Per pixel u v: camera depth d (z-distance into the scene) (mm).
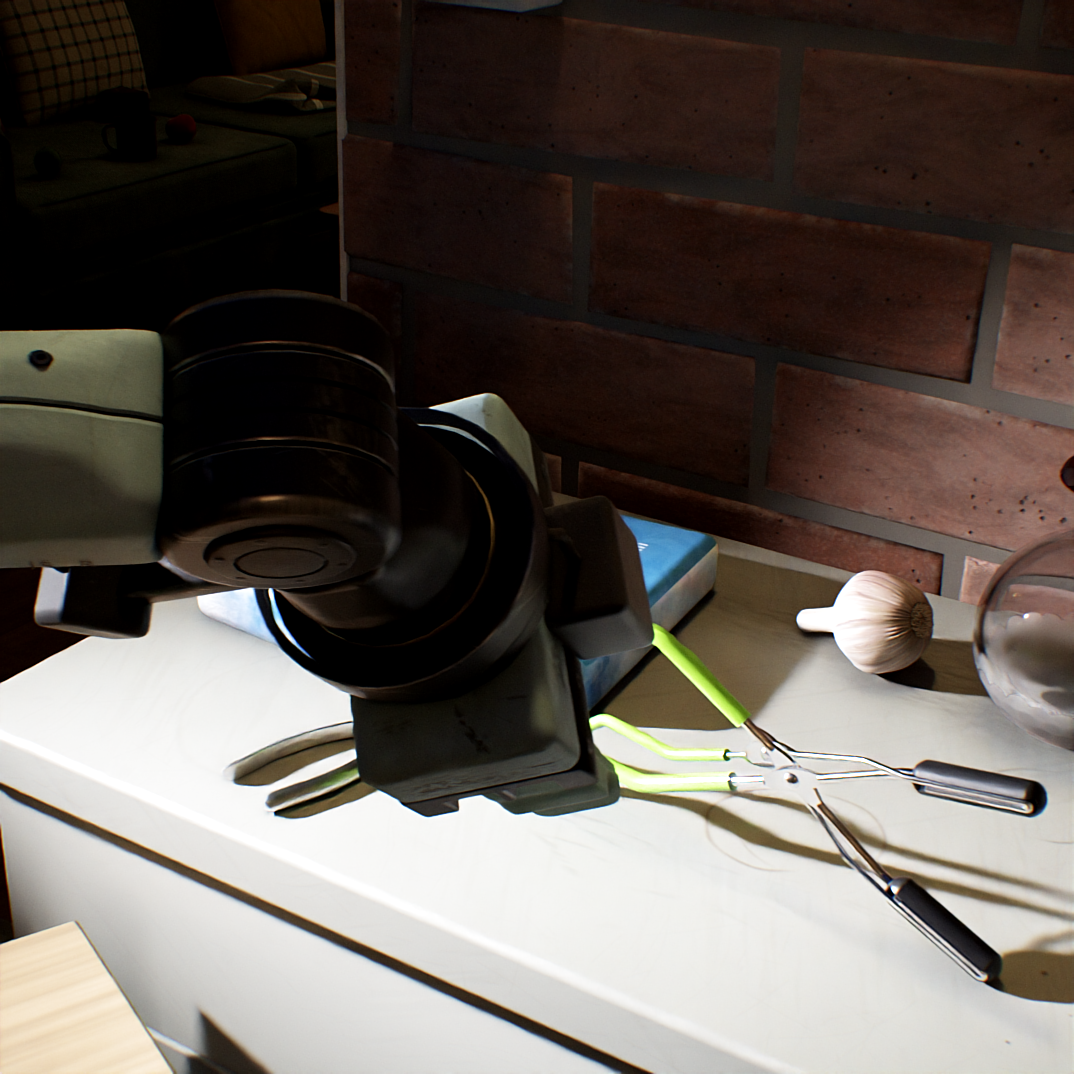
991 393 889
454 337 1063
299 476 318
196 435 324
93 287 3402
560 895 676
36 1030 711
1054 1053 601
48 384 322
